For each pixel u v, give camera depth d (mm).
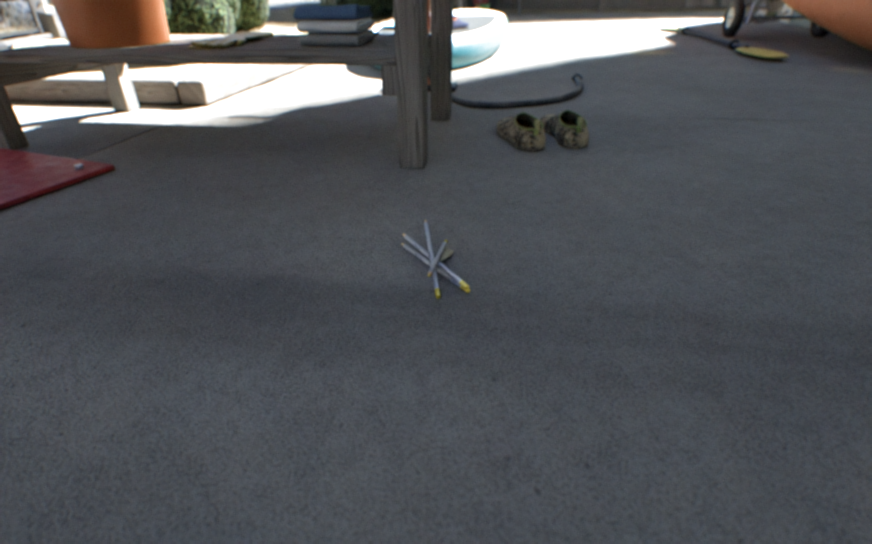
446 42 1405
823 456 429
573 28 4463
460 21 2615
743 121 1441
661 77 2121
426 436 456
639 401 489
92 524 387
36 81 1849
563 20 5431
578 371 529
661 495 399
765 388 501
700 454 433
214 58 1086
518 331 591
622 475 416
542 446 444
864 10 2156
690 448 439
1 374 542
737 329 587
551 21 5327
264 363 549
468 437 454
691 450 437
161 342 586
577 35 3868
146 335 598
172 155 1251
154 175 1118
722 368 528
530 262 737
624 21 5117
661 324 598
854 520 378
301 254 773
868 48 2294
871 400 484
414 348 567
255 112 1670
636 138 1306
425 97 1066
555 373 526
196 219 899
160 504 401
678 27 3897
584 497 399
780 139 1273
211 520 388
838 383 506
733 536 369
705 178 1034
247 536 376
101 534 380
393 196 979
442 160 1174
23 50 1241
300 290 681
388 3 6281
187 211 932
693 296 650
